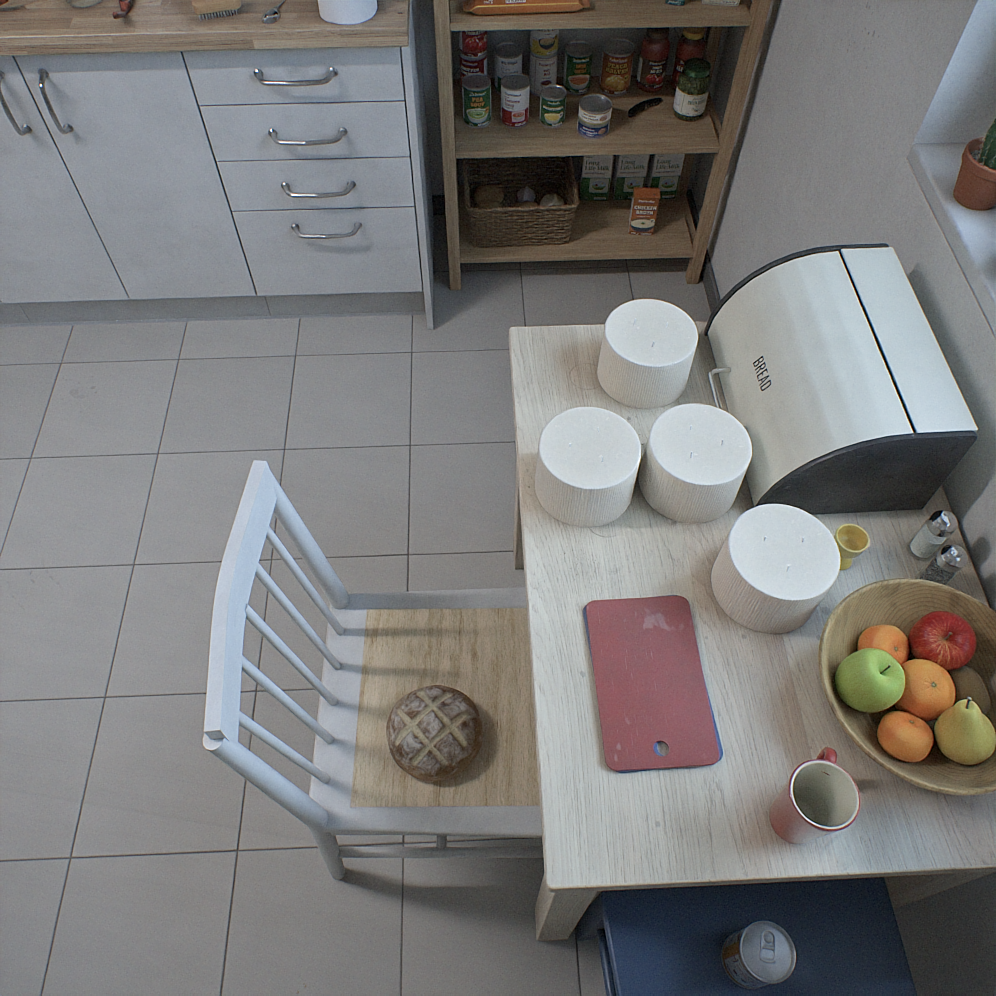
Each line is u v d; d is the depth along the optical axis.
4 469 2.213
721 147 2.206
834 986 1.182
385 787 1.328
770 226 2.043
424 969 1.592
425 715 1.306
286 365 2.412
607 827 1.025
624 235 2.541
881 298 1.261
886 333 1.222
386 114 1.915
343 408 2.327
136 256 2.217
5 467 2.216
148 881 1.673
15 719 1.850
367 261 2.266
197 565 2.059
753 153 2.144
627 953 1.204
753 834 1.021
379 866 1.690
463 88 2.175
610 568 1.219
